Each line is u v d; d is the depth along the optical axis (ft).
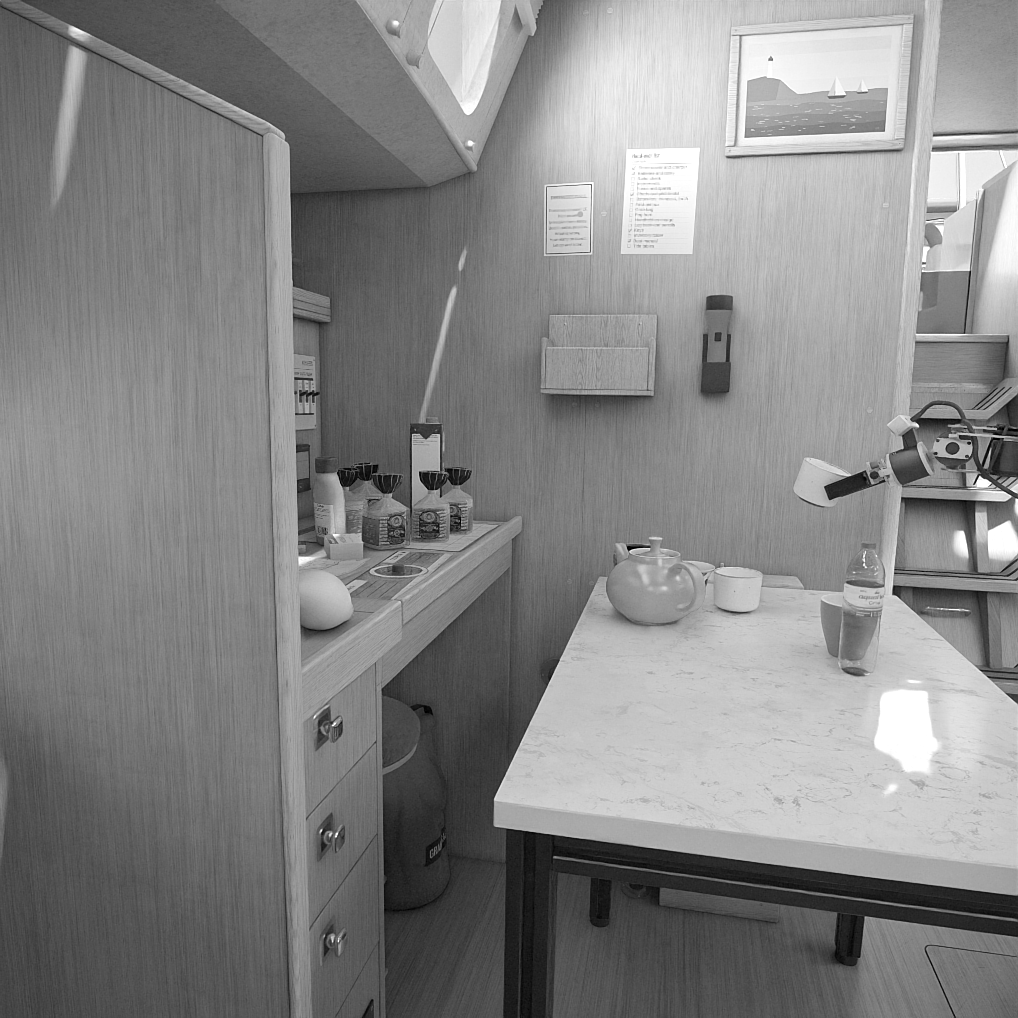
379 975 3.379
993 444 3.826
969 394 9.345
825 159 4.879
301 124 4.242
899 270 4.878
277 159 1.779
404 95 4.050
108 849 2.178
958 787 2.332
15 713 2.181
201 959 2.162
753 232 5.036
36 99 1.886
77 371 1.971
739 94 4.920
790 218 4.975
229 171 1.802
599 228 5.246
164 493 1.966
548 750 2.549
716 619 4.141
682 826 2.109
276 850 2.050
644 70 5.037
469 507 5.093
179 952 2.176
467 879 5.819
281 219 1.812
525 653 5.810
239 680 1.998
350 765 2.947
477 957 4.994
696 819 2.136
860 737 2.683
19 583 2.110
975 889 1.958
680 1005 4.612
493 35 4.808
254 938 2.109
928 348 9.490
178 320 1.887
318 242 5.700
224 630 1.986
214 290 1.854
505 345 5.505
